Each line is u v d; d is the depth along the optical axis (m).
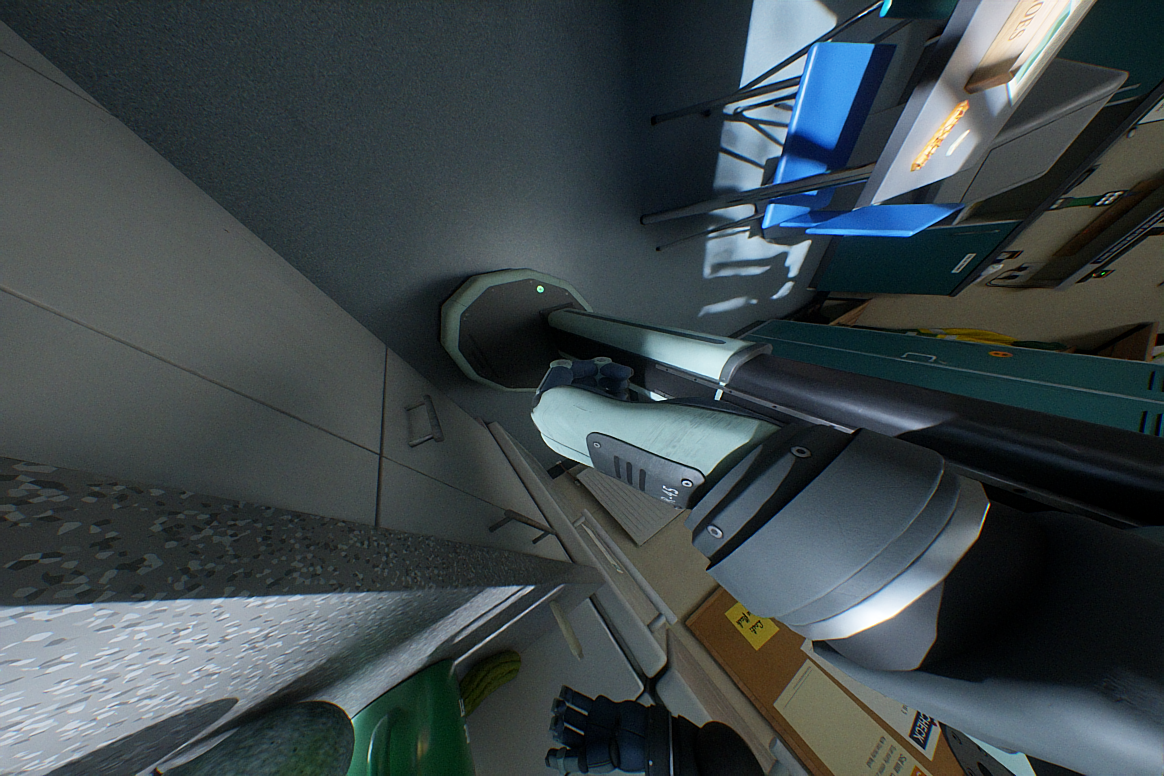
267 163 0.473
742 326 2.017
